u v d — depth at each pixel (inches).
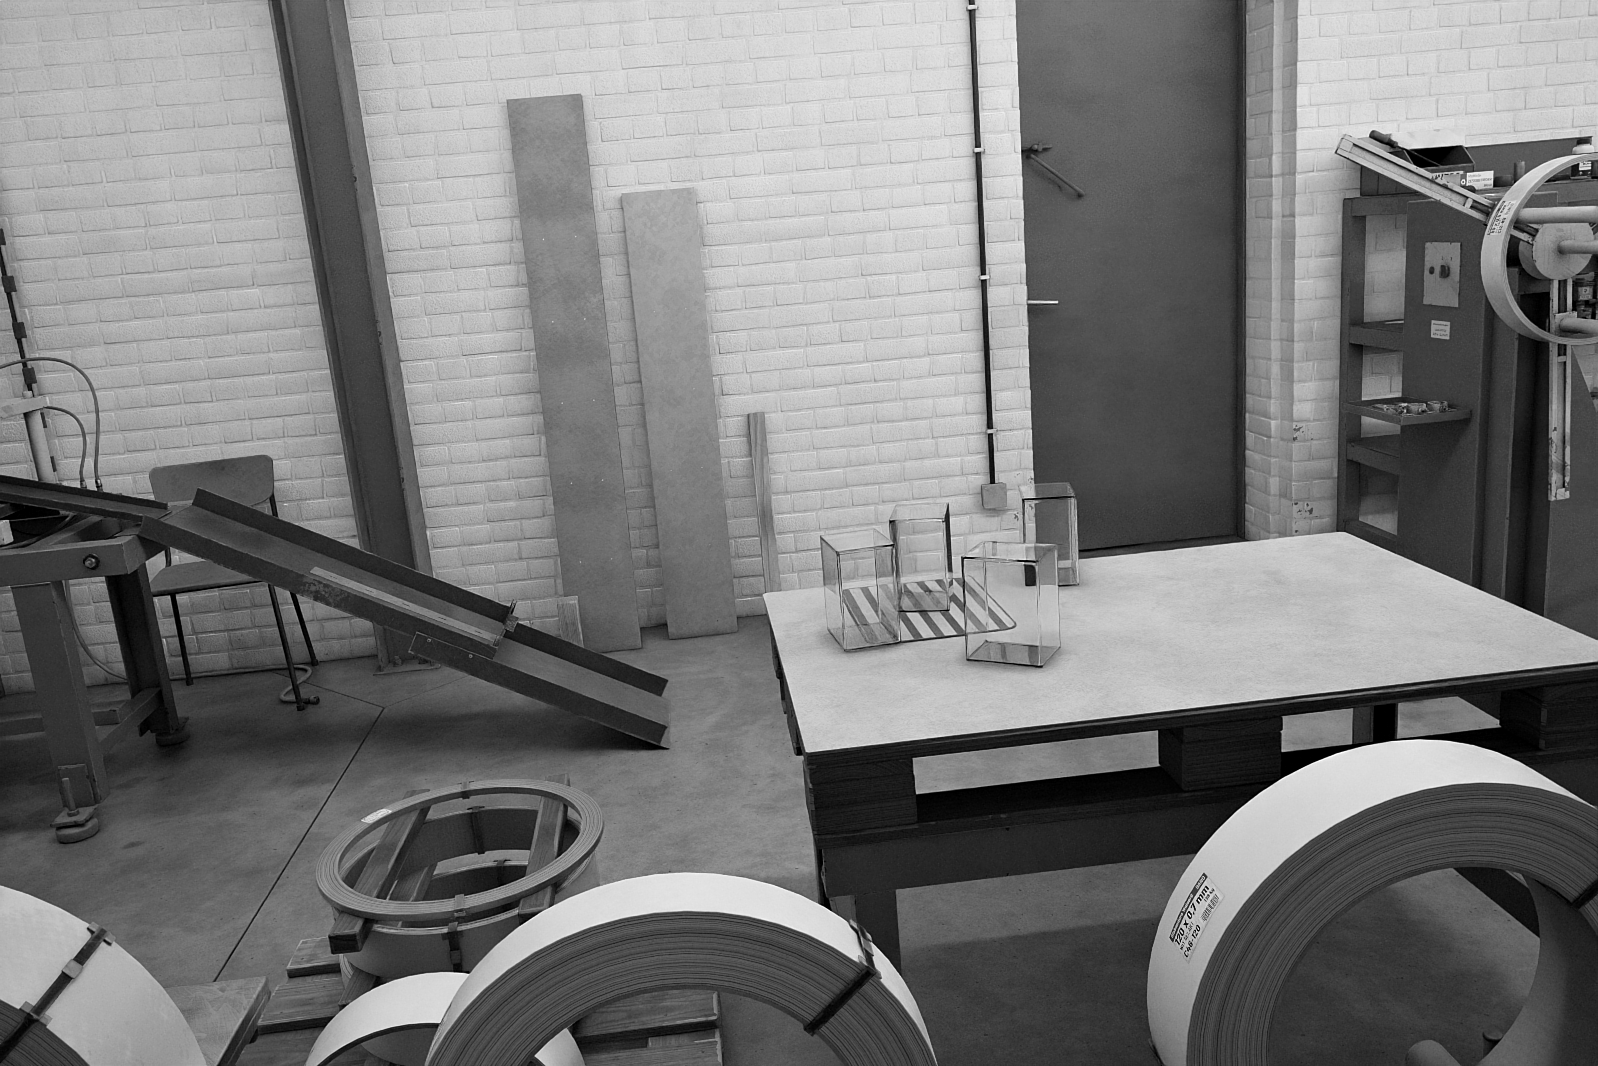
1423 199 160.61
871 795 68.38
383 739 150.91
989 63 171.84
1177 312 197.91
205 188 167.22
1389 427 188.33
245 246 169.35
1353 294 180.57
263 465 172.77
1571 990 59.06
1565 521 141.55
